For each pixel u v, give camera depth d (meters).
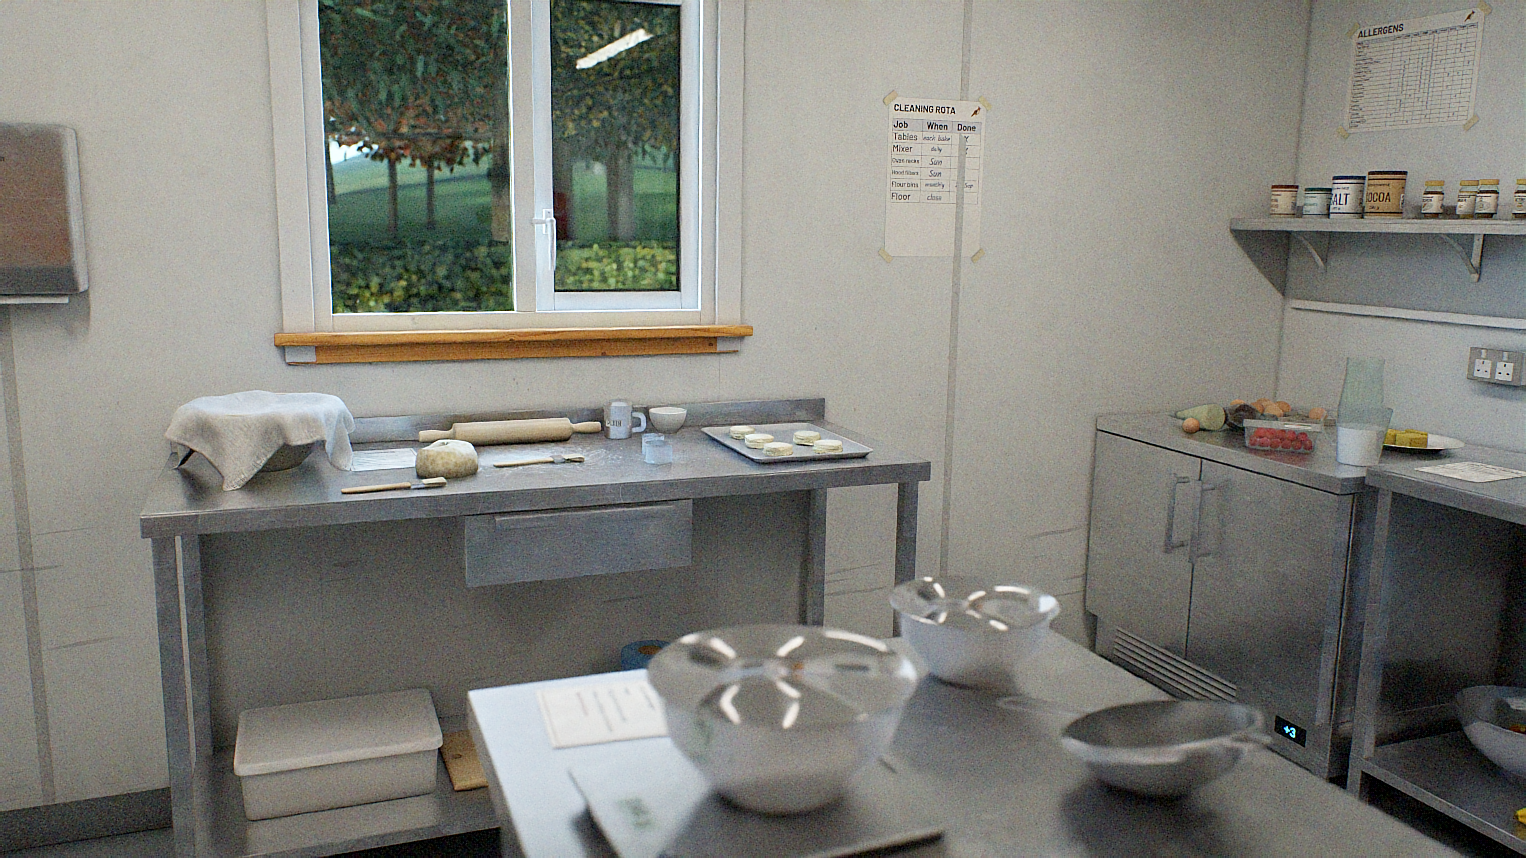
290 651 2.814
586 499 2.390
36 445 2.548
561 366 2.936
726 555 3.186
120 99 2.498
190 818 2.244
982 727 1.267
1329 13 3.526
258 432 2.311
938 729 1.260
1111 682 1.397
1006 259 3.348
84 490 2.597
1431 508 2.832
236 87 2.573
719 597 3.199
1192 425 3.217
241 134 2.592
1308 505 2.801
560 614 3.043
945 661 1.346
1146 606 3.364
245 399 2.532
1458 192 3.164
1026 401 3.453
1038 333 3.429
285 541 2.768
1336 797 1.123
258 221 2.633
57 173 2.366
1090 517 3.608
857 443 2.784
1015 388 3.431
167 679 2.188
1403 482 2.612
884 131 3.146
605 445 2.795
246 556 2.742
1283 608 2.889
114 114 2.498
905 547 2.720
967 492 3.431
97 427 2.585
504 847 1.346
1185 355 3.636
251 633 2.774
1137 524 3.384
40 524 2.577
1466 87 3.127
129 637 2.680
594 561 2.424
